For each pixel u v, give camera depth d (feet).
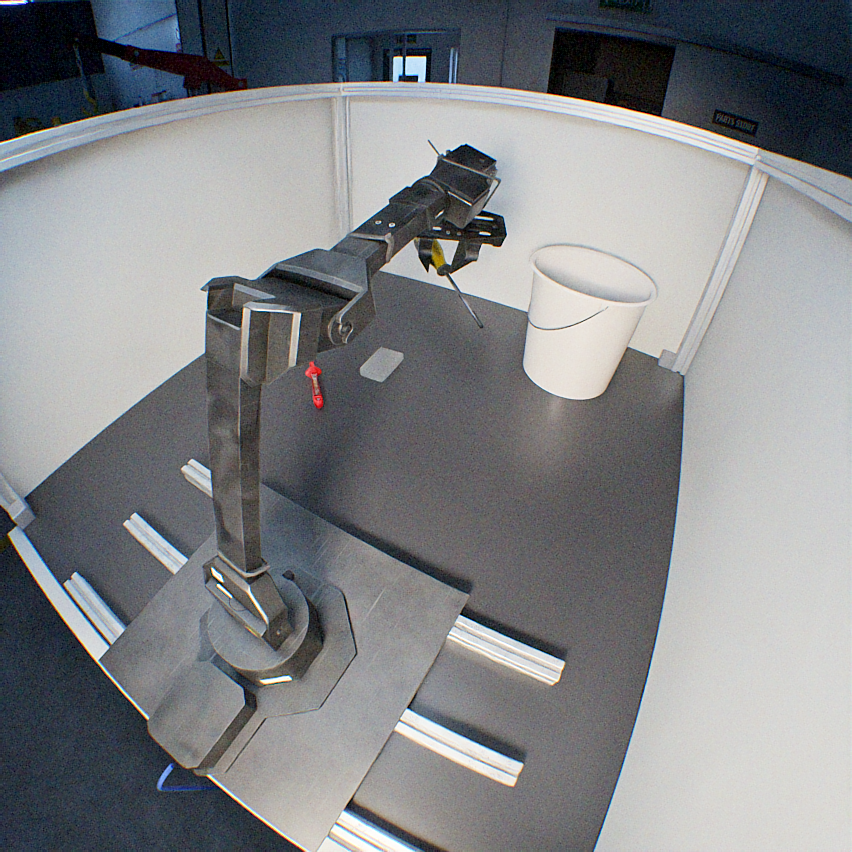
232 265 3.143
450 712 1.512
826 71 5.174
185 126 2.189
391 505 2.274
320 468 2.435
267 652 1.316
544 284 2.555
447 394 2.954
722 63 6.274
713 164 2.282
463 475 2.444
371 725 1.368
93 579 1.771
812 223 1.356
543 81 8.675
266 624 1.170
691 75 6.799
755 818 0.574
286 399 2.853
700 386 2.688
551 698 1.549
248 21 10.491
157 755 3.079
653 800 0.972
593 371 2.764
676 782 0.927
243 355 0.827
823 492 0.921
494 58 8.782
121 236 2.167
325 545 1.945
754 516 1.308
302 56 10.806
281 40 10.633
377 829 1.099
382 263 1.137
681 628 1.514
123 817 2.561
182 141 2.229
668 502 2.325
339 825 1.096
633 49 13.534
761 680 0.840
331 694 1.446
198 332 3.098
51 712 3.114
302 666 1.426
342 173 3.679
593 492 2.377
